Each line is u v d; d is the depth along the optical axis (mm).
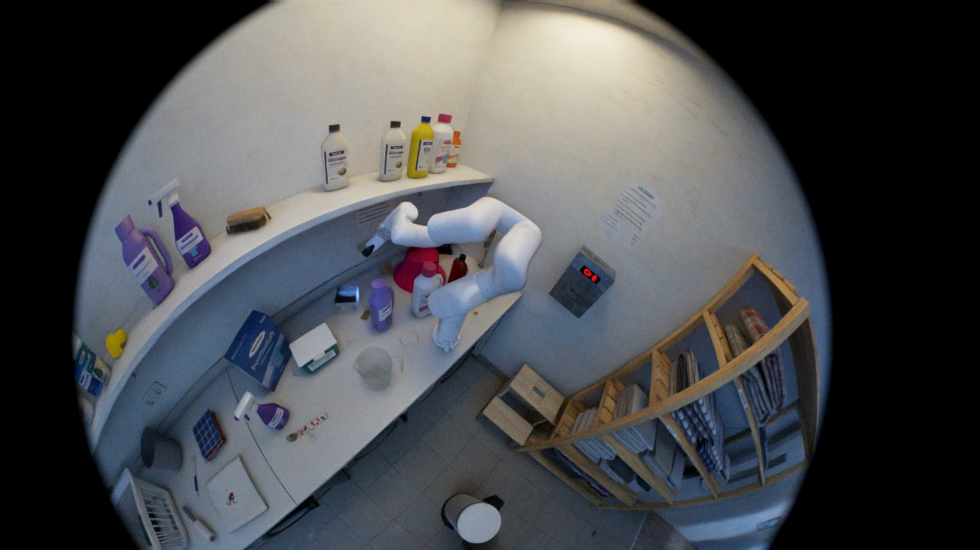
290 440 565
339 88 293
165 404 305
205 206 249
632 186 505
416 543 1031
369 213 824
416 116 571
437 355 884
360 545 929
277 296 709
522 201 885
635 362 877
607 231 699
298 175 456
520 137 665
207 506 260
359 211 774
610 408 910
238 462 427
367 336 861
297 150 384
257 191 376
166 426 300
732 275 324
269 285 643
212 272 271
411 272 1000
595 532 1161
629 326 852
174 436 320
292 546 744
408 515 1147
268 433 547
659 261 591
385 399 741
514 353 1590
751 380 211
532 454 1432
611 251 737
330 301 913
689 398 403
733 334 329
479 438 1571
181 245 195
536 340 1366
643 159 400
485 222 421
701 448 427
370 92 370
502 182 881
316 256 762
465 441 1539
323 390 698
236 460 427
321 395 686
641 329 807
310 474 526
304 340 683
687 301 558
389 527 1065
